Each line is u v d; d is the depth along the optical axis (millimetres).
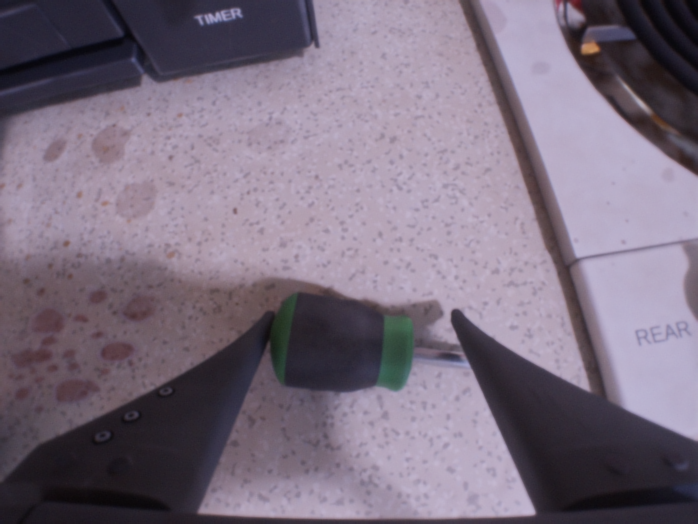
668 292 154
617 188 170
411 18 225
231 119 211
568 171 174
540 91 189
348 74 215
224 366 118
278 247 186
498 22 205
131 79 227
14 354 179
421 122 202
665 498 67
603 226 165
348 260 181
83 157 212
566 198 170
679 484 66
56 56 191
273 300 178
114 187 204
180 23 176
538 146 179
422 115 203
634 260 159
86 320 182
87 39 172
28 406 171
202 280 184
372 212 188
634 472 70
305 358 136
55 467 76
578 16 200
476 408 158
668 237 161
